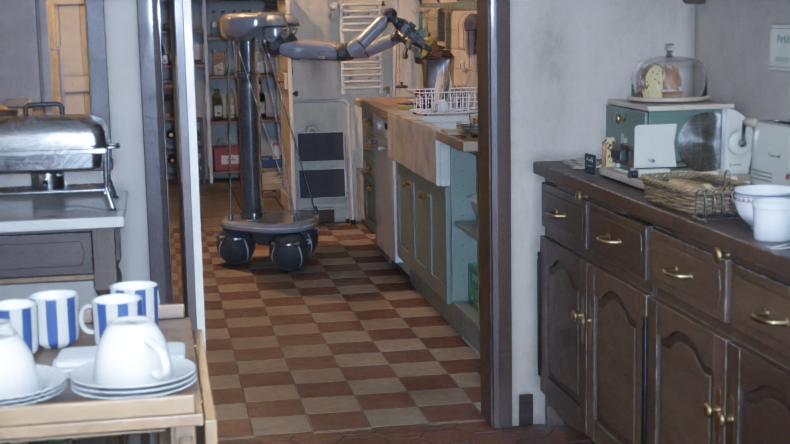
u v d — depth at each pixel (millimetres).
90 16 4088
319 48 7103
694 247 3151
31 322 2282
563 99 4400
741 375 2921
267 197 10351
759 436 2853
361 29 8813
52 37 7558
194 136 3309
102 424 1933
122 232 4217
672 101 4102
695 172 3505
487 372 4549
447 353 5522
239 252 7489
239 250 7485
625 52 4412
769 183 3386
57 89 7747
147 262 4245
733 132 3699
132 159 4188
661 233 3354
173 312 2572
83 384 1982
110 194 4099
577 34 4375
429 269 6092
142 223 4224
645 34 4415
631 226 3564
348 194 8978
